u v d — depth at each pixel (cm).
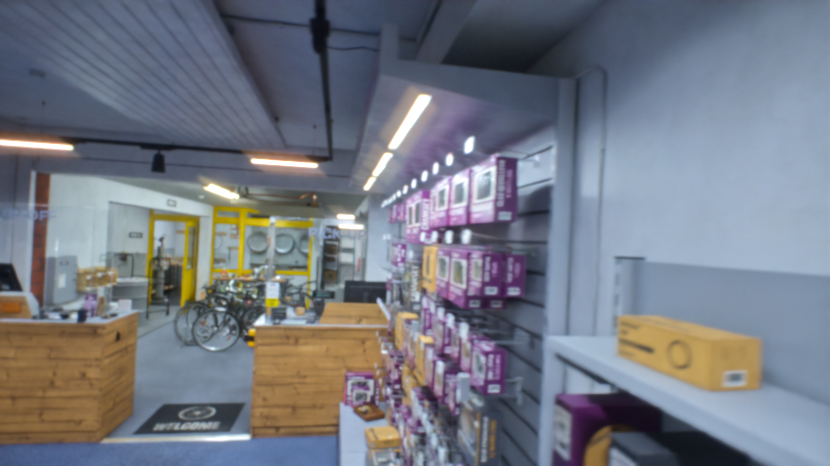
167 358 651.1
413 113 161.4
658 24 105.5
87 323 386.3
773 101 76.4
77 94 336.7
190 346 724.0
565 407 92.9
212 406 480.0
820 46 69.2
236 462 367.0
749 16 81.7
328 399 422.3
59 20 164.2
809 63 70.8
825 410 60.0
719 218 86.0
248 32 218.5
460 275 168.8
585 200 132.9
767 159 76.9
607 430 92.4
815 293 65.1
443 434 189.6
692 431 80.6
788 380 68.3
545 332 138.8
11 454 362.7
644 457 70.5
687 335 69.8
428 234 239.8
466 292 158.0
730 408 59.0
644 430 92.8
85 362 387.5
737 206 82.3
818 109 69.1
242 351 708.7
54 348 383.5
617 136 119.0
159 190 719.1
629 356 82.0
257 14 200.0
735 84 83.9
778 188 74.7
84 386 387.3
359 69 259.7
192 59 196.8
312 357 419.9
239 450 387.4
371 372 427.5
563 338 99.2
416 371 250.1
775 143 75.6
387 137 202.8
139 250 1074.1
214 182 478.9
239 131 332.0
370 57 241.7
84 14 158.5
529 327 150.2
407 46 225.8
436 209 207.1
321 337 421.3
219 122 307.5
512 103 135.7
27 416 379.9
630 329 82.1
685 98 96.0
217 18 165.8
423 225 239.3
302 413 418.2
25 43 186.9
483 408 144.5
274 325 412.6
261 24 204.8
